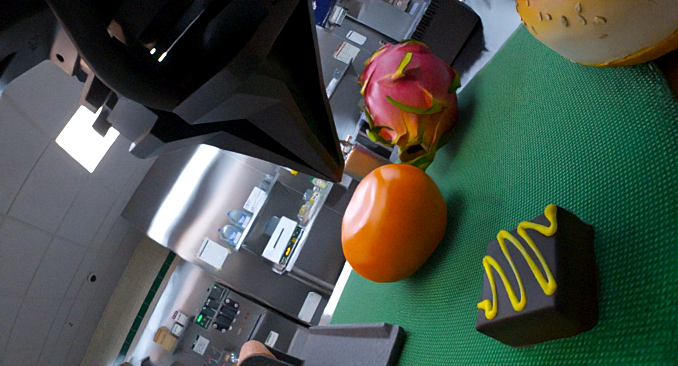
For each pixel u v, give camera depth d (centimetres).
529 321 5.7
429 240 14.2
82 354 268.1
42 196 155.5
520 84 14.1
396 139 19.6
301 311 281.4
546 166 9.6
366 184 17.1
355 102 382.8
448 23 29.1
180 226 288.1
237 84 5.7
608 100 7.2
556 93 10.4
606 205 6.1
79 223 210.3
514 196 11.0
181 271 346.1
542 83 11.8
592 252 5.9
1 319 128.7
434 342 11.2
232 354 303.9
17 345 148.5
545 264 5.7
